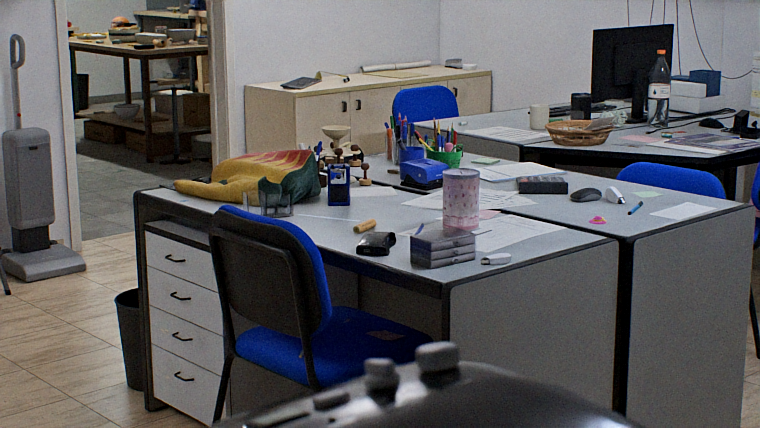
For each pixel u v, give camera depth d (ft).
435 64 23.643
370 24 22.285
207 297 11.175
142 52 25.533
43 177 17.515
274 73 20.943
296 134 19.601
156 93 29.710
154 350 12.129
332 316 10.592
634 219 10.547
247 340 9.995
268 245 9.024
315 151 12.145
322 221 10.523
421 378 2.998
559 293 9.435
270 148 20.209
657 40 16.325
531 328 9.265
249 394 11.409
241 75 20.464
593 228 10.226
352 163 12.210
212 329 11.200
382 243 9.399
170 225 11.765
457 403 2.790
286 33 20.973
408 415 2.724
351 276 12.064
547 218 10.600
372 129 20.746
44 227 17.808
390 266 9.068
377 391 2.918
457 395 2.845
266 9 20.587
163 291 11.792
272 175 11.343
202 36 26.862
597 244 9.693
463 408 2.755
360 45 22.205
